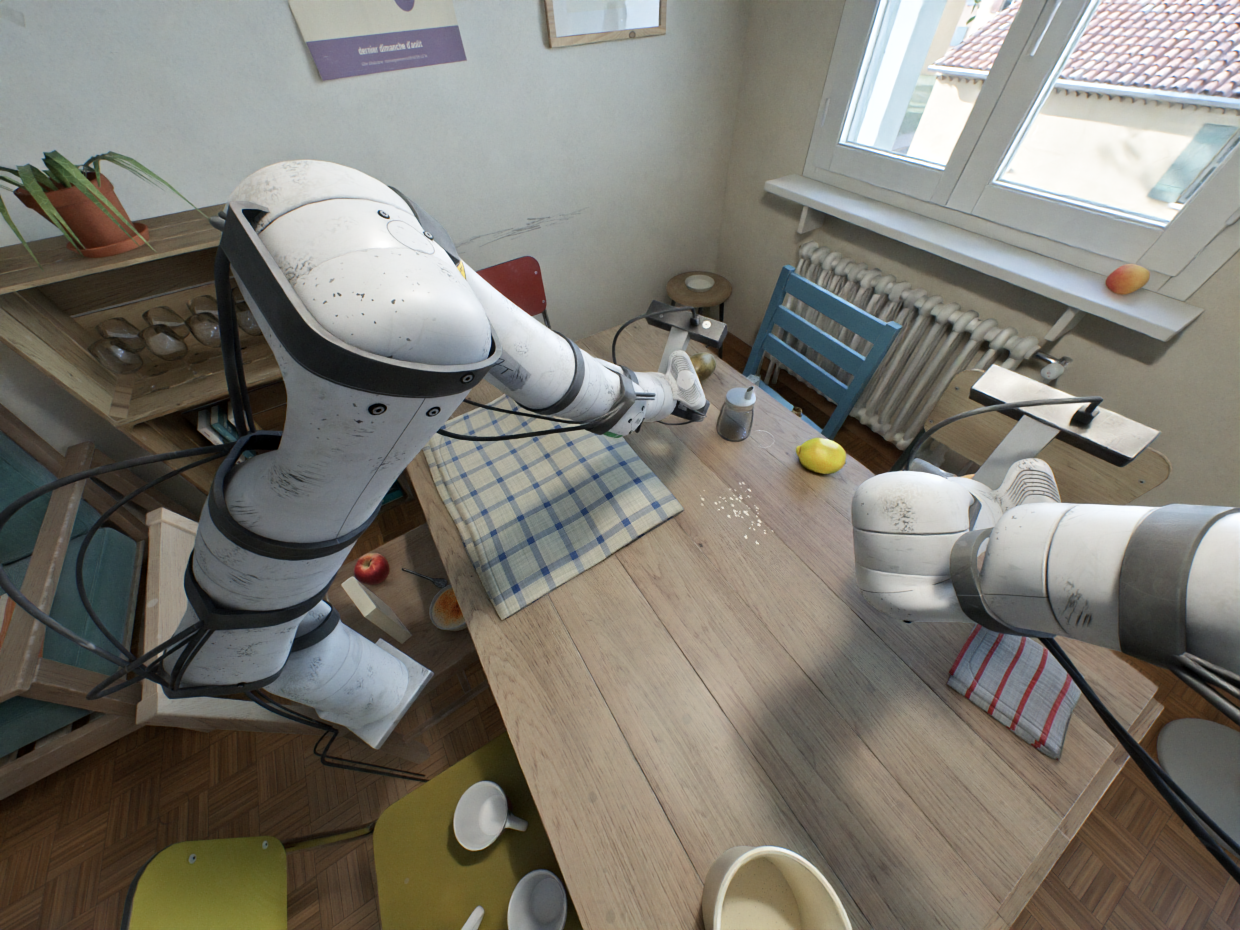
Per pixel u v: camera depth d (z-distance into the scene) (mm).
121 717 1086
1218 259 952
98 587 1191
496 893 725
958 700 627
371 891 1053
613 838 541
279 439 294
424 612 1047
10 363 1153
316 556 275
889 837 533
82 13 891
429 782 827
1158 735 1205
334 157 1236
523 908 682
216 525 250
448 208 1471
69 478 262
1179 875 1024
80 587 303
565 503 868
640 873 519
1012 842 526
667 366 649
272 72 1076
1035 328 1275
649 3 1401
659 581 763
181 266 1201
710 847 532
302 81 1112
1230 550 161
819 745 597
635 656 682
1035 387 382
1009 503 376
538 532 828
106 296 1160
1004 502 378
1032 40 999
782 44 1538
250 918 541
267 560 266
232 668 371
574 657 684
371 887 1057
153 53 967
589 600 744
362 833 771
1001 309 1325
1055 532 209
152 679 363
